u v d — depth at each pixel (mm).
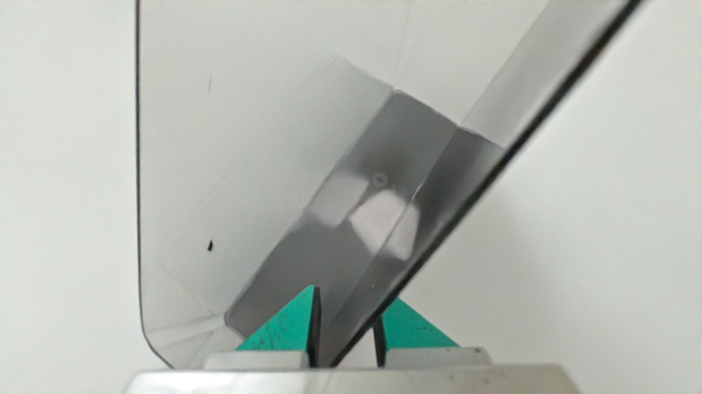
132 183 295
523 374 54
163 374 56
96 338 251
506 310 251
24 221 285
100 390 239
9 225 284
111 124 317
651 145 295
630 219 273
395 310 98
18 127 318
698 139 296
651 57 329
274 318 95
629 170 288
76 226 282
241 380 55
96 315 257
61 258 273
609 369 235
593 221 273
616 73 323
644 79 320
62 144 310
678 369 234
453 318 250
